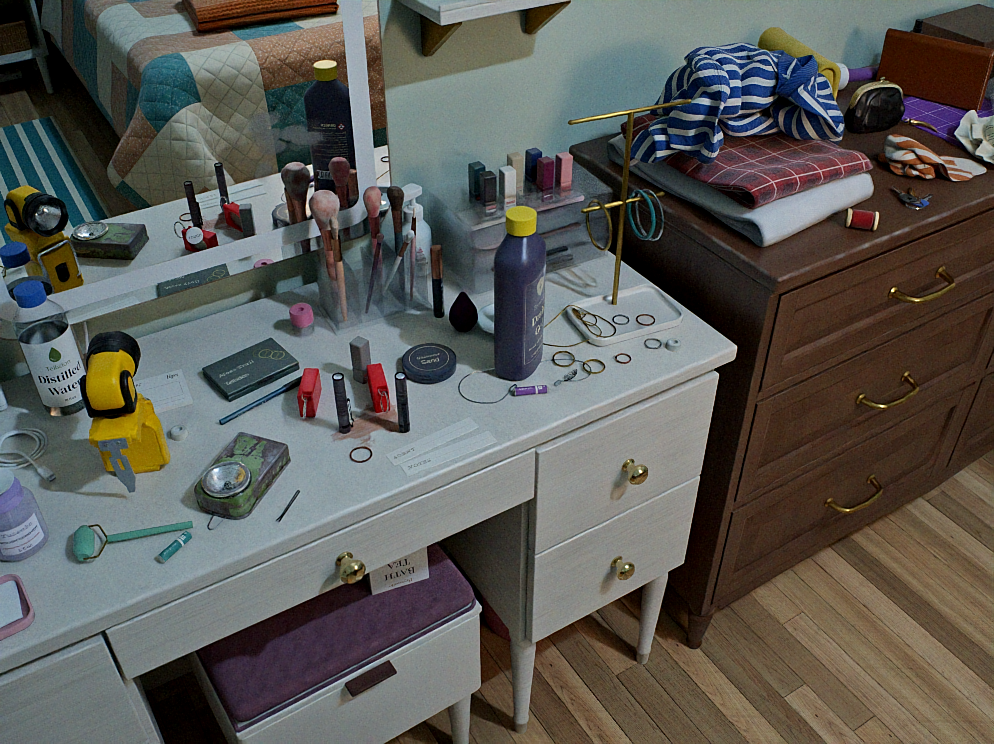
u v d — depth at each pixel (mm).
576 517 1317
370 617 1313
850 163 1352
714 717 1689
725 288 1347
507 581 1411
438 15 1193
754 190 1271
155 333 1326
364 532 1097
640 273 1514
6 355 1252
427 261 1427
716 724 1678
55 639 934
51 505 1067
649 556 1489
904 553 1986
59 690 973
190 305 1364
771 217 1287
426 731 1669
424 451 1138
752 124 1351
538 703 1713
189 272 1261
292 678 1238
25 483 1094
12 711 954
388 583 1339
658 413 1288
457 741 1600
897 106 1570
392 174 1429
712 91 1280
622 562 1433
